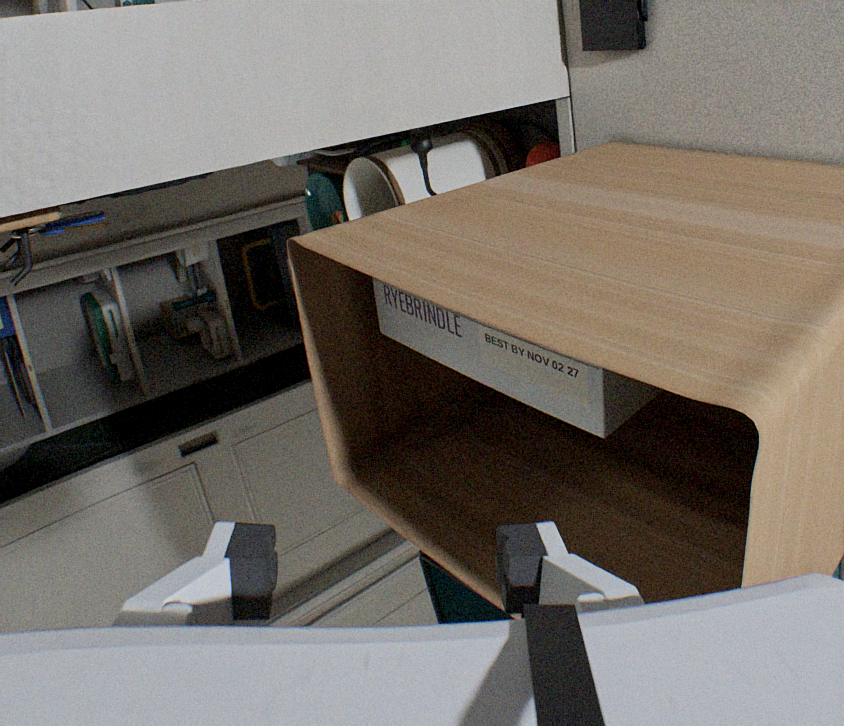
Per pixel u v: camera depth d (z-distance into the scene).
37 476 1.672
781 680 0.092
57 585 1.415
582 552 0.355
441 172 0.797
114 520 1.532
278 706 0.082
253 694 0.083
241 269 2.612
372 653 0.095
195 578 0.116
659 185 0.471
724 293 0.287
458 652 0.098
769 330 0.249
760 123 0.528
